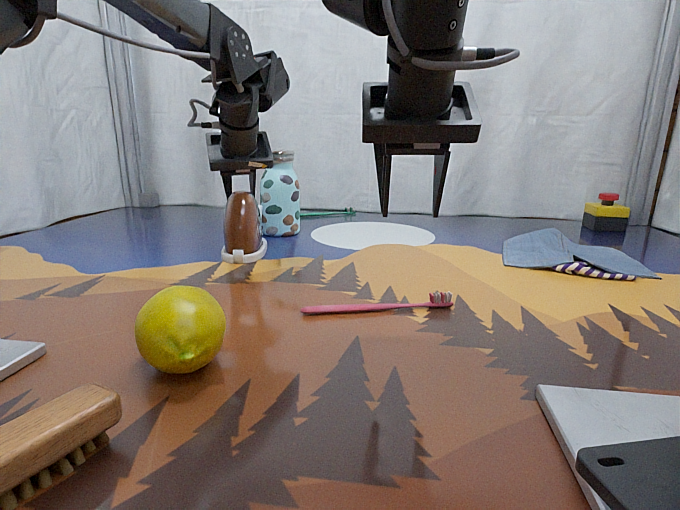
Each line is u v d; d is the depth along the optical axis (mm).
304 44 1070
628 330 467
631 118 997
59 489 252
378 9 351
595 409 312
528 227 982
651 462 248
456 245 815
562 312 512
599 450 257
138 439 293
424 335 450
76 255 721
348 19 362
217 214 1092
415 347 424
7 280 598
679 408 314
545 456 282
